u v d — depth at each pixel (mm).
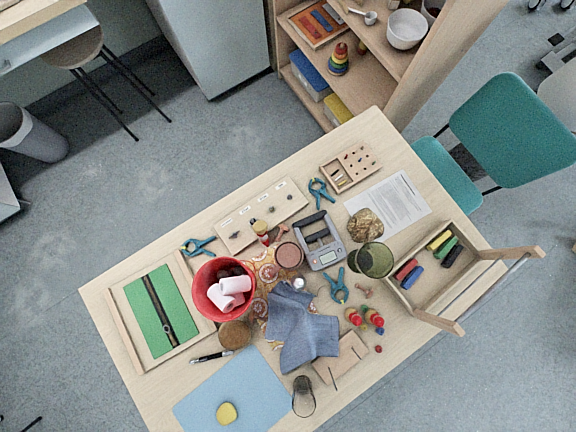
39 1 793
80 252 1481
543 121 789
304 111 1685
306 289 744
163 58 1752
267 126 1659
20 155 1596
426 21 789
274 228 778
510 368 1389
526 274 1493
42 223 1511
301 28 1244
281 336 710
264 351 709
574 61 740
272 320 709
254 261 755
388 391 1359
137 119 1656
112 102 1550
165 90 1702
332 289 735
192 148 1621
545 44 1829
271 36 1468
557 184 1610
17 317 1403
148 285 723
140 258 754
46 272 1455
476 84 1748
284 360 676
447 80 1750
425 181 815
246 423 671
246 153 1619
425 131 1669
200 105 1683
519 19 1871
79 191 1554
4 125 1399
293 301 675
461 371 1383
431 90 1068
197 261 755
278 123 1664
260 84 1721
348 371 702
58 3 799
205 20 1150
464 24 686
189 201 1552
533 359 1400
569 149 770
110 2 1381
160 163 1598
